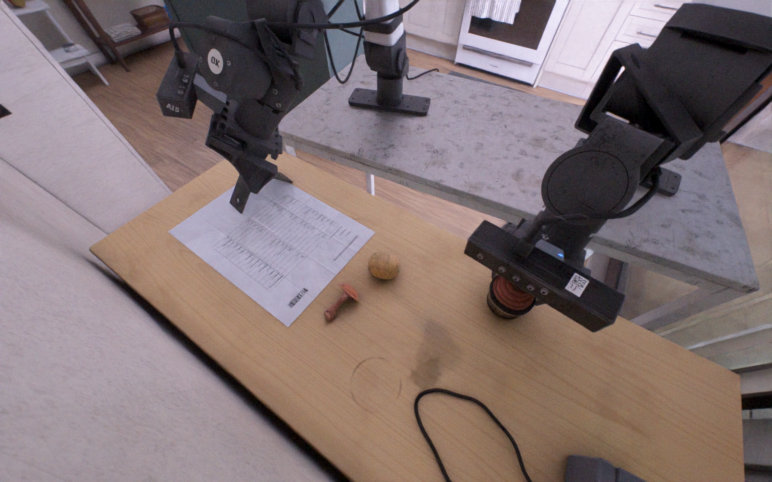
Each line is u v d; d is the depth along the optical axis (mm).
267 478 201
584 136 628
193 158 1897
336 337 385
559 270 224
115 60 2665
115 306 326
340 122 646
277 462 243
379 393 347
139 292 419
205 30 290
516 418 334
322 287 425
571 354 376
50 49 2327
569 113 679
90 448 113
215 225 488
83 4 2149
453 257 459
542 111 682
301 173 566
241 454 207
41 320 177
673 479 305
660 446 321
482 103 699
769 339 419
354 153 585
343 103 690
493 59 2454
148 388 197
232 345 377
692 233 479
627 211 192
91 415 130
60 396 127
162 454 141
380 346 379
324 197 530
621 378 360
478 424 330
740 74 180
